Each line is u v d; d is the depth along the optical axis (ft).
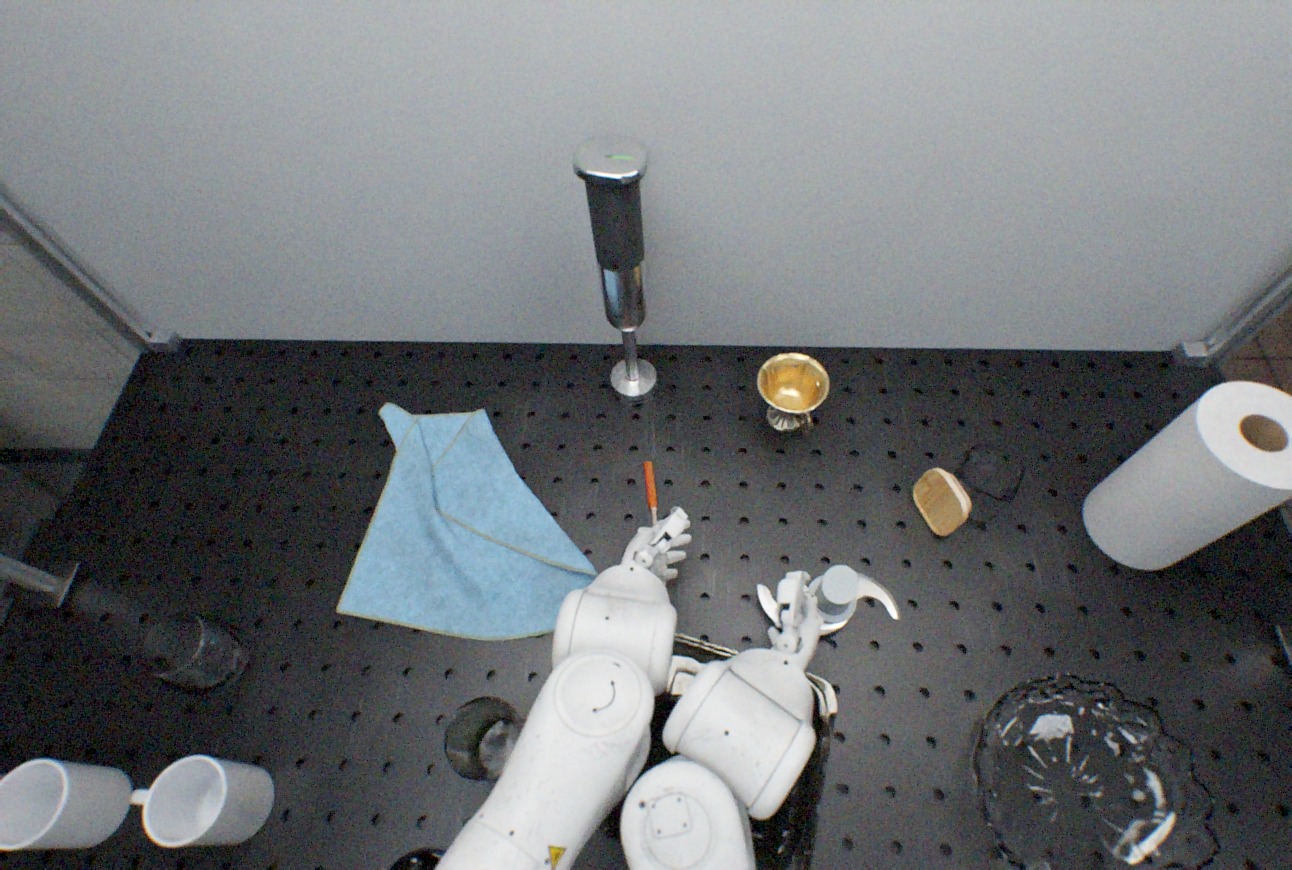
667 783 1.589
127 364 5.031
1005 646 2.724
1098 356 3.360
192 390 3.474
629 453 3.201
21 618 2.931
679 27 2.124
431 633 2.831
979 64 2.180
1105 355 3.361
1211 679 2.629
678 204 2.717
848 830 2.435
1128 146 2.406
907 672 2.684
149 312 3.461
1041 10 2.033
